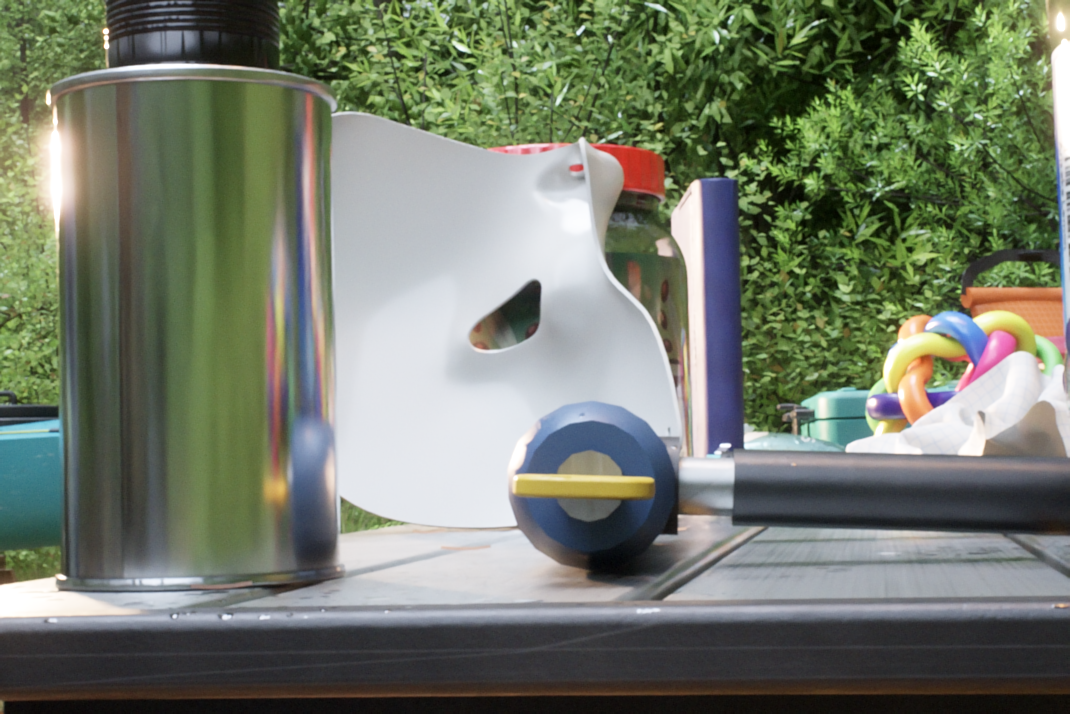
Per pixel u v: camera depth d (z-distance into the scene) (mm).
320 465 386
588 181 648
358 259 694
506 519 650
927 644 278
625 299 635
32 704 357
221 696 298
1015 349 871
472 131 9584
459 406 675
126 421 371
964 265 9498
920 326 874
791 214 9613
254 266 376
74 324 380
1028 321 3167
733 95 9929
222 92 375
